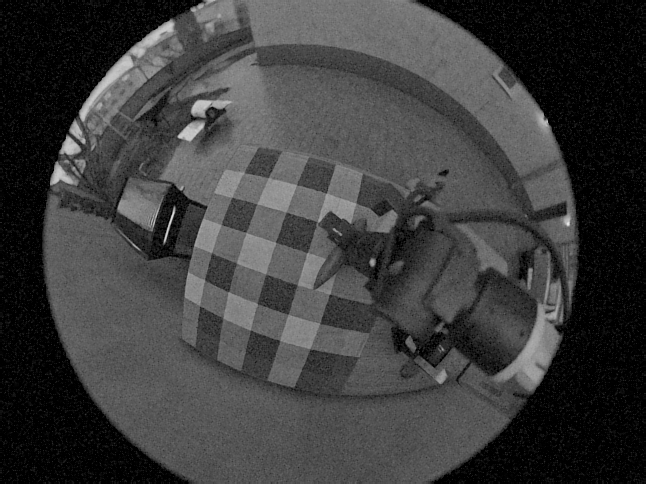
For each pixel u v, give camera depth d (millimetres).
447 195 1211
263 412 187
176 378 162
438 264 67
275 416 185
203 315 294
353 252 181
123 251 491
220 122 1235
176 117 1270
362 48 838
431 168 1236
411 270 77
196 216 914
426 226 83
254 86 1324
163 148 1165
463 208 1208
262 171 331
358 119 1266
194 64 1476
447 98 1012
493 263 329
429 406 192
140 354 140
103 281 193
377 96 1347
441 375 124
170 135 1223
